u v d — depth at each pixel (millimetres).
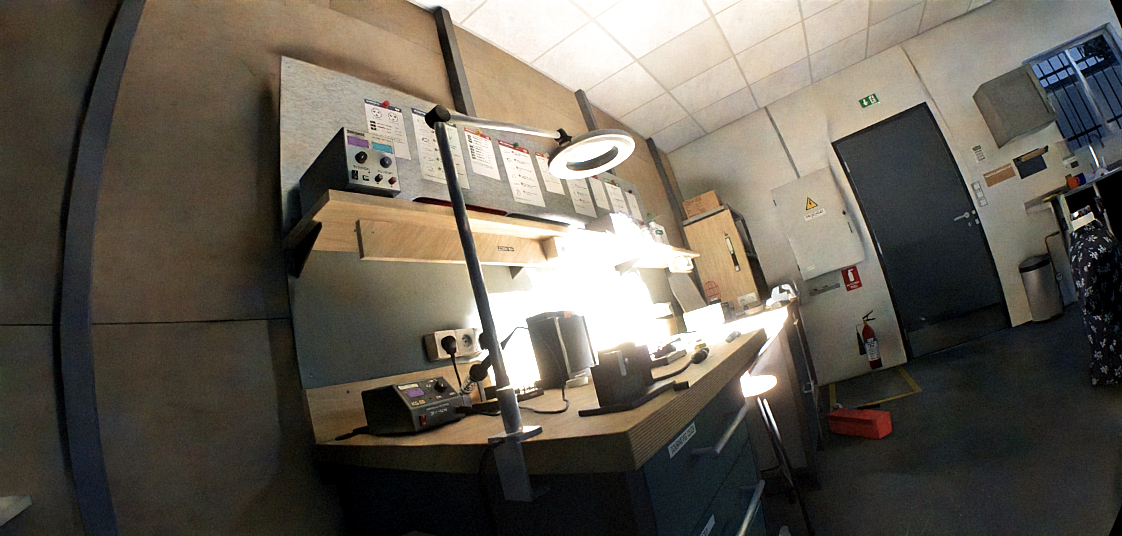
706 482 524
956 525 764
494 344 478
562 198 1963
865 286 2936
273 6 1191
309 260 954
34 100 588
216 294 842
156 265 755
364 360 974
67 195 630
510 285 1469
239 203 947
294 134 1025
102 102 678
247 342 862
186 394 724
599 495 400
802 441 1583
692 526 455
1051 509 518
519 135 2066
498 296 1405
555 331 1047
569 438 394
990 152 2115
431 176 1363
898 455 1395
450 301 1243
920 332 2577
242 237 929
